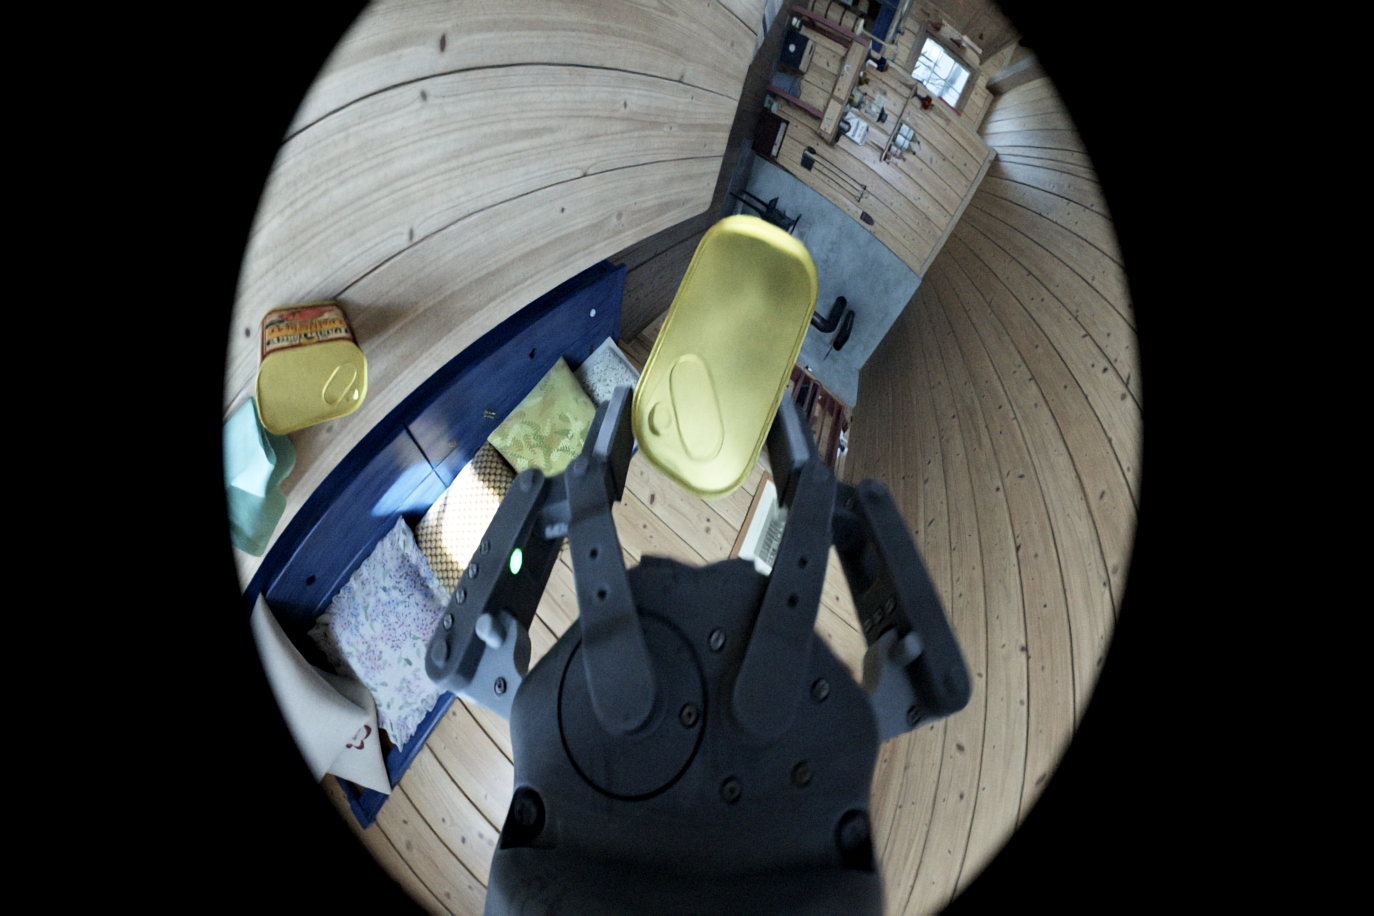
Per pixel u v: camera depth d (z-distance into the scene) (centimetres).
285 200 8.0
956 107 194.6
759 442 11.3
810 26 176.9
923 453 144.1
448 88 16.6
